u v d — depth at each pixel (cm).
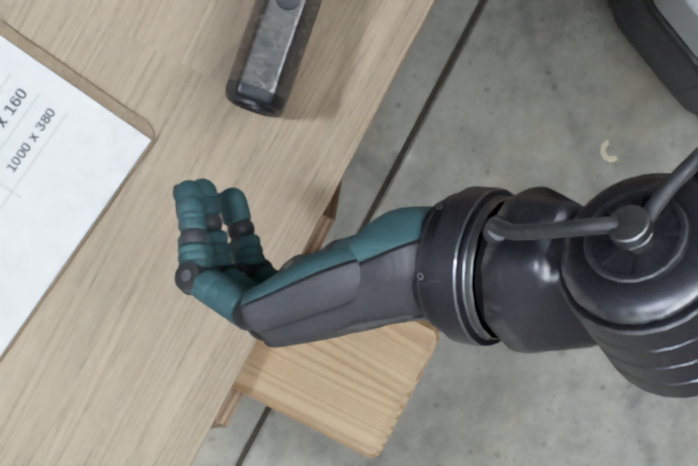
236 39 73.6
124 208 73.3
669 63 137.7
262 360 76.8
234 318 55.3
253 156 73.8
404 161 145.6
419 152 145.7
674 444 148.3
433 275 50.2
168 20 73.3
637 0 134.0
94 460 73.4
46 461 73.2
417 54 145.6
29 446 73.1
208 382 73.8
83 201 72.6
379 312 53.3
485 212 50.5
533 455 147.2
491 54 146.2
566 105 146.9
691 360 45.8
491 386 146.7
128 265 73.4
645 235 44.1
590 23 146.9
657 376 47.1
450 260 49.7
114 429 73.4
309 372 77.0
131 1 73.2
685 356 45.5
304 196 74.0
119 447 73.5
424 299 51.2
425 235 51.0
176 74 73.4
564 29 146.7
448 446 146.5
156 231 73.5
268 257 73.9
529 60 146.5
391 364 77.4
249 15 73.7
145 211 73.4
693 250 44.0
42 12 72.8
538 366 147.1
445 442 146.4
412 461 146.2
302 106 74.0
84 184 72.6
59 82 72.4
